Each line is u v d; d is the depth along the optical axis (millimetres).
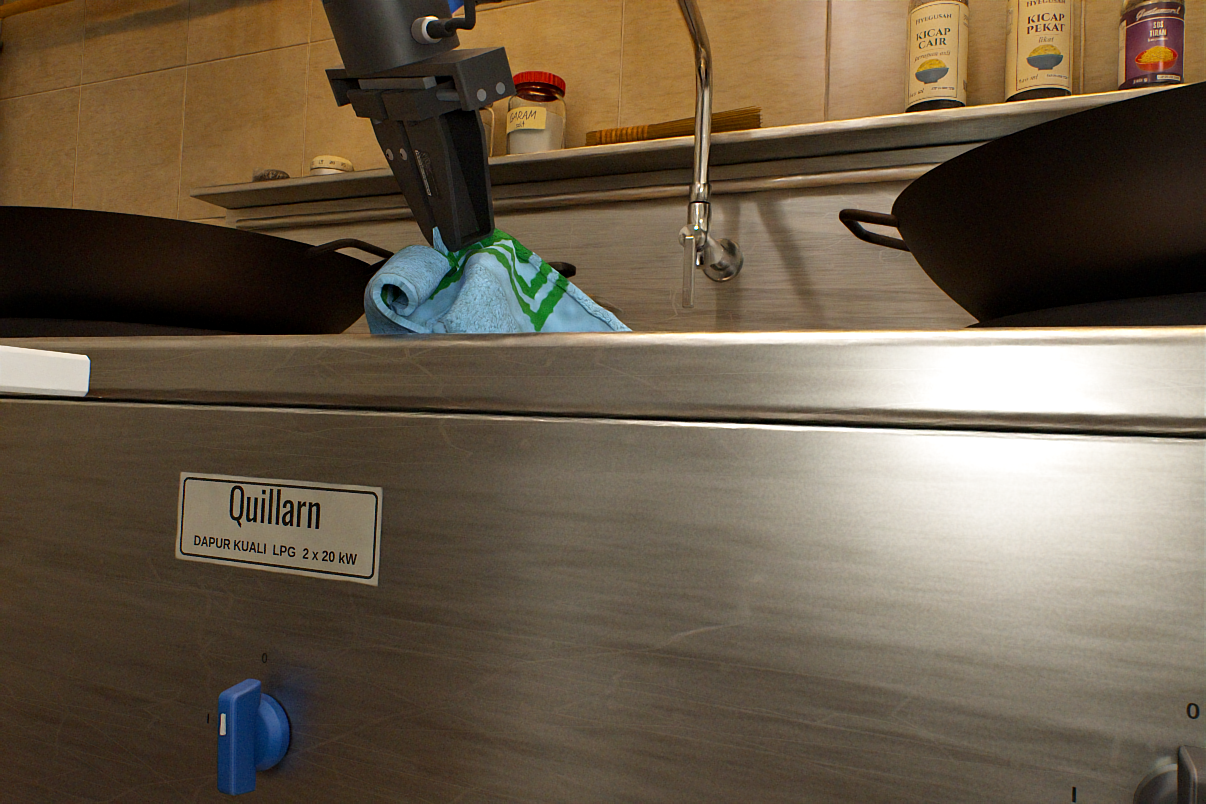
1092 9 1033
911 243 600
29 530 499
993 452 298
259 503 429
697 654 336
